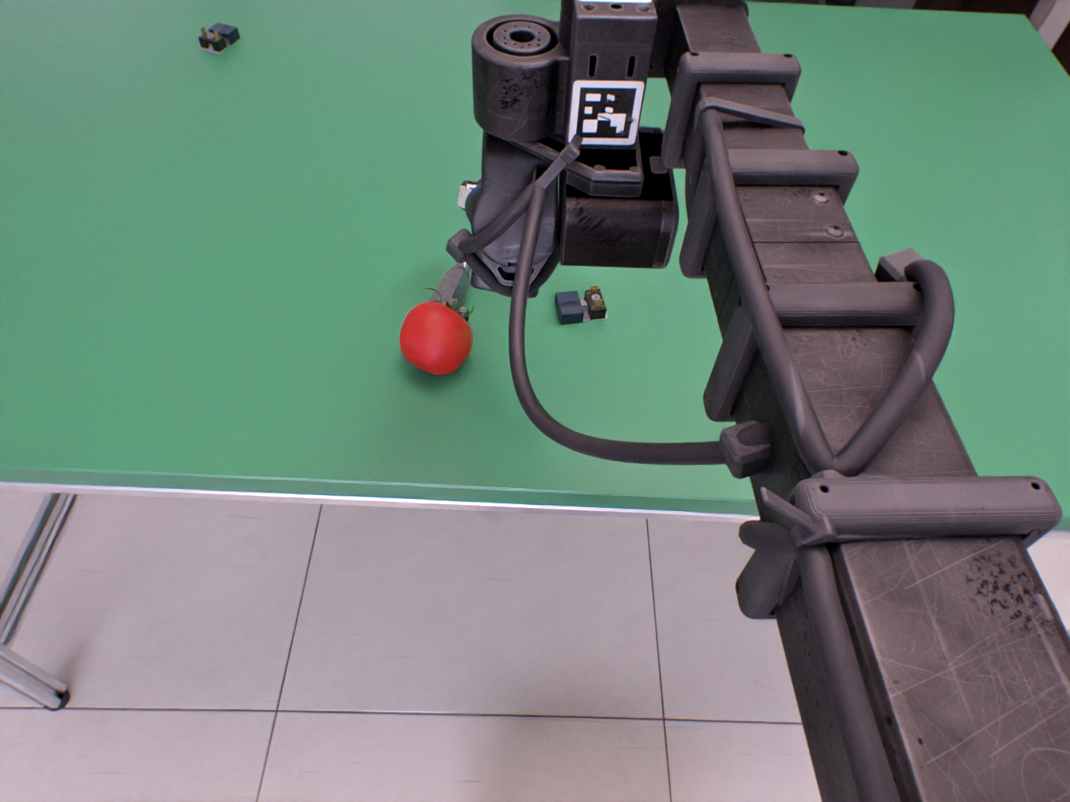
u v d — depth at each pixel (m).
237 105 0.849
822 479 0.170
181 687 1.172
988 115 0.910
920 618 0.157
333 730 1.144
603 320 0.677
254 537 1.328
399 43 0.947
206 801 1.081
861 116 0.898
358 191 0.770
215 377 0.617
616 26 0.296
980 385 0.652
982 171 0.841
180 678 1.179
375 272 0.700
